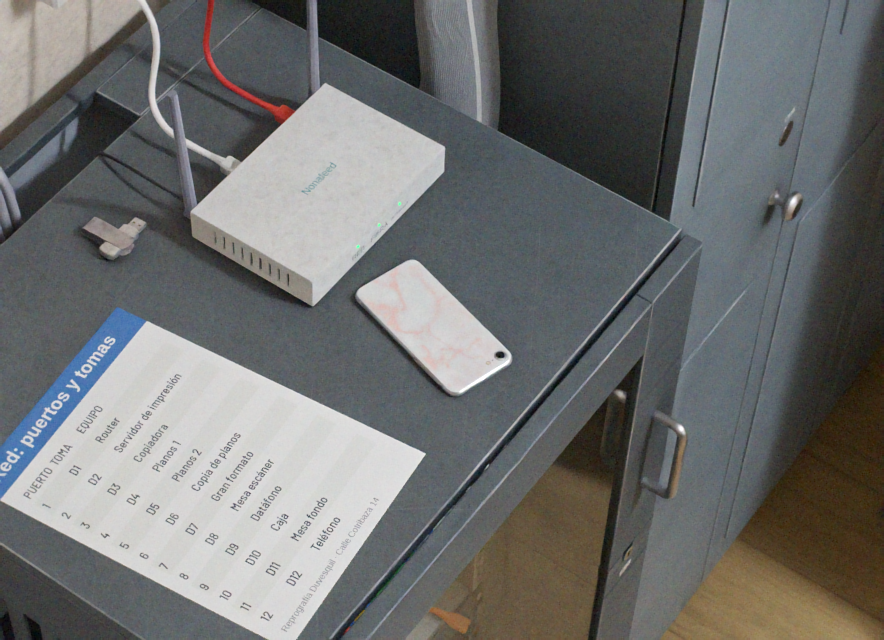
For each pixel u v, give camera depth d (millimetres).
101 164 2020
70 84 2145
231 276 1943
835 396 3300
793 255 2643
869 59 2520
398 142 1995
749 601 3213
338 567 1764
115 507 1793
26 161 2037
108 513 1789
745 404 2820
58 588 1754
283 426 1846
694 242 1984
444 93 2149
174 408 1854
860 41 2449
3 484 1803
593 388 1912
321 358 1891
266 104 2041
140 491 1803
